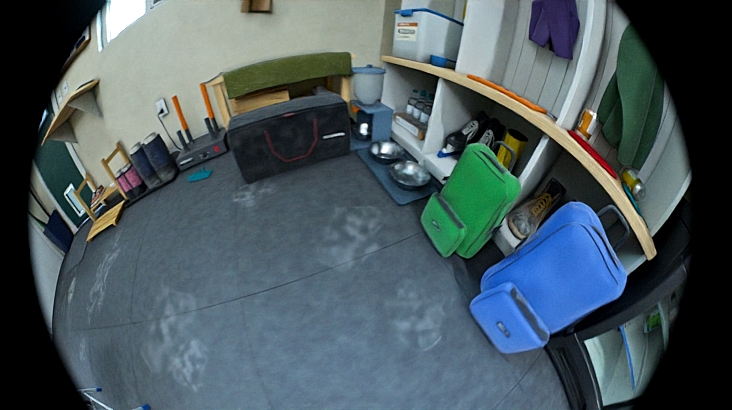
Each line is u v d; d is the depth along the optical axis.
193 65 0.609
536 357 0.313
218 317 0.395
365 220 0.644
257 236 0.581
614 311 0.117
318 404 0.290
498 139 0.645
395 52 0.680
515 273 0.322
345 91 0.915
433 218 0.526
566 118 0.274
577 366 0.172
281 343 0.382
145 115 0.591
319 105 0.683
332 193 0.721
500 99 0.370
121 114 0.429
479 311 0.376
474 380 0.315
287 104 0.685
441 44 0.550
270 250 0.552
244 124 0.587
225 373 0.298
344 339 0.404
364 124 1.018
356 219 0.645
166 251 0.497
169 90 0.613
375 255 0.560
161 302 0.371
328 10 0.728
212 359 0.313
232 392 0.268
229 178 0.776
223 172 0.808
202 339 0.342
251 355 0.348
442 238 0.506
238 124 0.588
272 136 0.653
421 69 0.581
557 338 0.279
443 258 0.558
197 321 0.371
